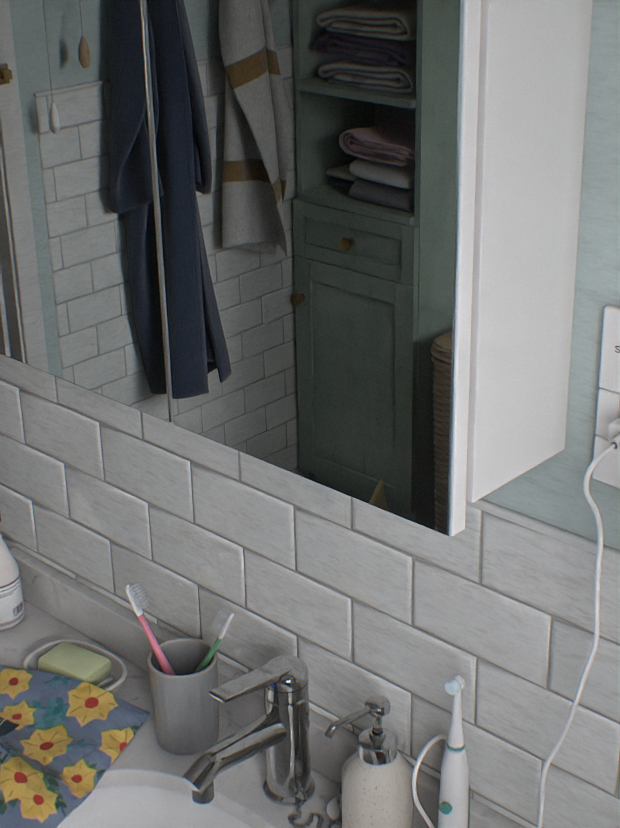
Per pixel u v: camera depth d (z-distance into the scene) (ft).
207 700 4.782
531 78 3.085
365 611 4.404
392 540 4.209
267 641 4.819
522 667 3.997
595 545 3.666
